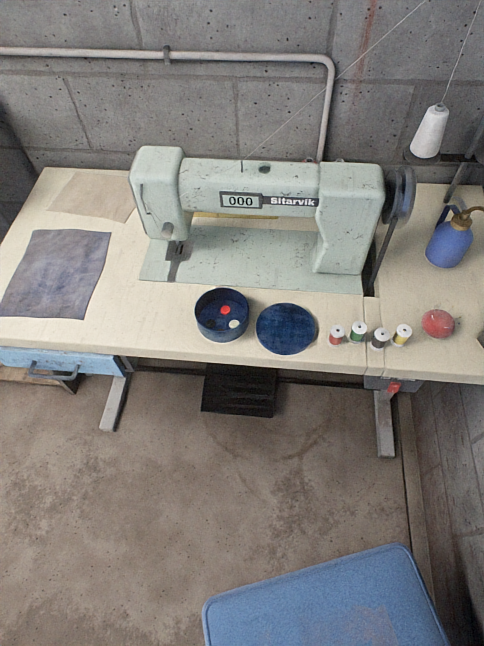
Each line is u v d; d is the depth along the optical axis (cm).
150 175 73.7
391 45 83.5
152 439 149.9
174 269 93.3
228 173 74.6
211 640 82.2
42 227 102.7
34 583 127.1
